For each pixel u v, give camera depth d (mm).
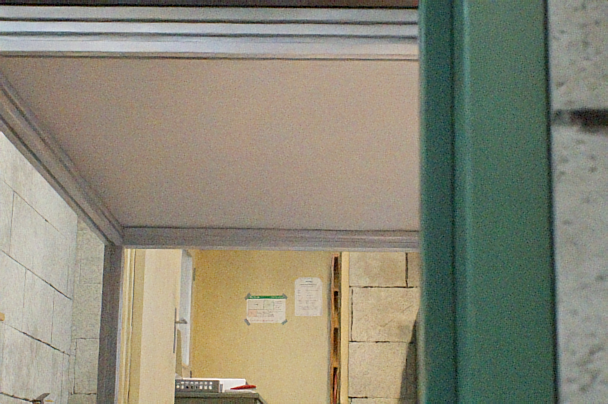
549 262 463
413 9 1710
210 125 2213
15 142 2172
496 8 486
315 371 9449
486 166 472
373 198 2749
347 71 1916
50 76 1960
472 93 478
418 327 4880
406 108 2097
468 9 486
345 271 5164
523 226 467
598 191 461
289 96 2042
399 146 2330
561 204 460
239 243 3086
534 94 478
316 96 2040
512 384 454
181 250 8609
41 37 1729
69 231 5087
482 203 469
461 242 490
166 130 2248
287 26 1717
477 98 478
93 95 2053
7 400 4165
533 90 478
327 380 9432
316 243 3084
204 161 2458
